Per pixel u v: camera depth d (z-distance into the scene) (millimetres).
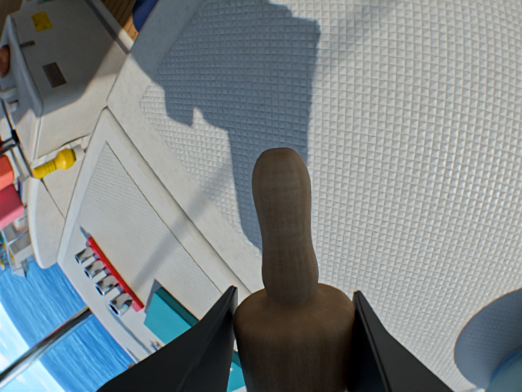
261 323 101
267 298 110
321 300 109
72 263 538
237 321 107
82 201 398
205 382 85
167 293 365
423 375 69
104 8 1532
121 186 327
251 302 115
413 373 71
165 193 299
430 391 62
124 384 67
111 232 384
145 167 299
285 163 97
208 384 88
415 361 76
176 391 68
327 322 98
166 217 308
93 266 410
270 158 98
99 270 415
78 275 548
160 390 67
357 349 101
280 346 94
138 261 375
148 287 391
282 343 94
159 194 300
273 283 104
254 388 105
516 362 150
